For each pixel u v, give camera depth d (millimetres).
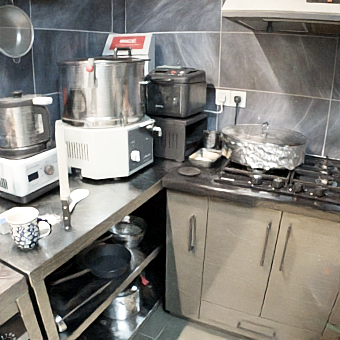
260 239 1233
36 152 1075
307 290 1208
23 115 1019
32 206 1060
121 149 1257
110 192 1187
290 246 1183
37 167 1073
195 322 1644
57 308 1041
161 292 1630
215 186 1230
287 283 1240
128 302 1408
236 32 1559
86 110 1200
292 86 1526
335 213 1028
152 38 1621
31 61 1271
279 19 1005
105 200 1122
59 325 907
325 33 1311
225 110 1733
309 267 1173
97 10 1573
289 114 1581
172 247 1450
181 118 1503
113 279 1213
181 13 1651
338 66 1389
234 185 1241
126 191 1199
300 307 1248
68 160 1305
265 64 1550
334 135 1506
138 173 1379
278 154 1249
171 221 1403
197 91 1532
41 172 1096
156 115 1589
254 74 1594
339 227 1069
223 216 1276
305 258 1169
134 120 1295
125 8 1787
